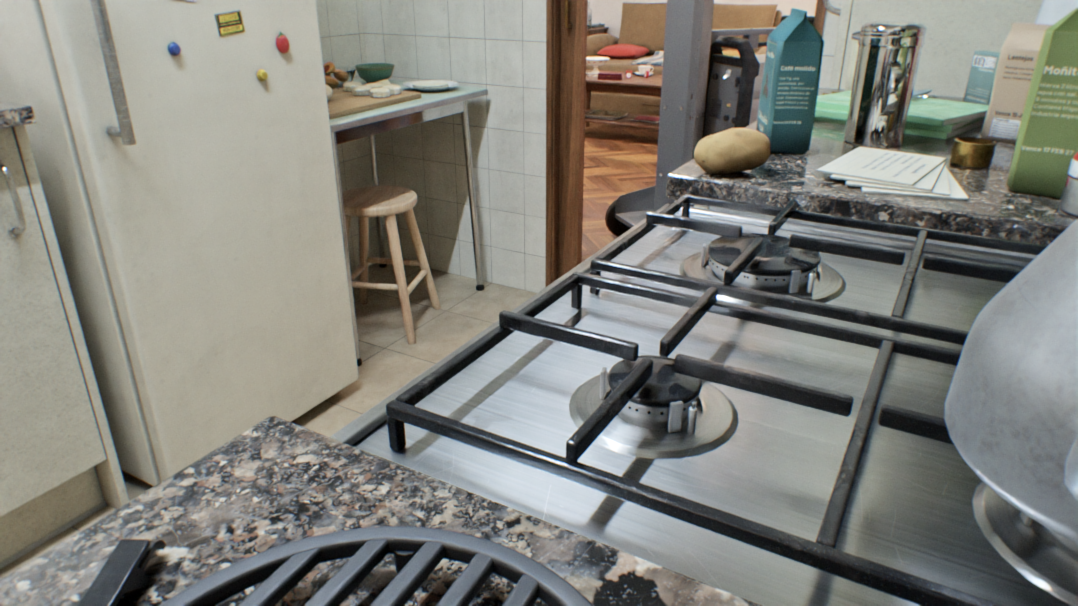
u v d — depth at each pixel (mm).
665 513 343
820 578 338
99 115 1346
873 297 627
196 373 1641
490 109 2618
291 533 311
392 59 2756
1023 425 306
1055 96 733
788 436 441
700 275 664
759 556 351
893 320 516
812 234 777
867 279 664
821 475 407
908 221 746
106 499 1685
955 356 471
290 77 1701
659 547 357
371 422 444
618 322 584
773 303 555
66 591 282
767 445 433
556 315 596
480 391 489
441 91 2477
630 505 385
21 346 1403
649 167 4574
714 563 347
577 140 2534
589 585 285
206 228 1588
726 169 836
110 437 1599
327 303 1954
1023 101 978
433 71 2683
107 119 1360
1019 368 310
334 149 2051
